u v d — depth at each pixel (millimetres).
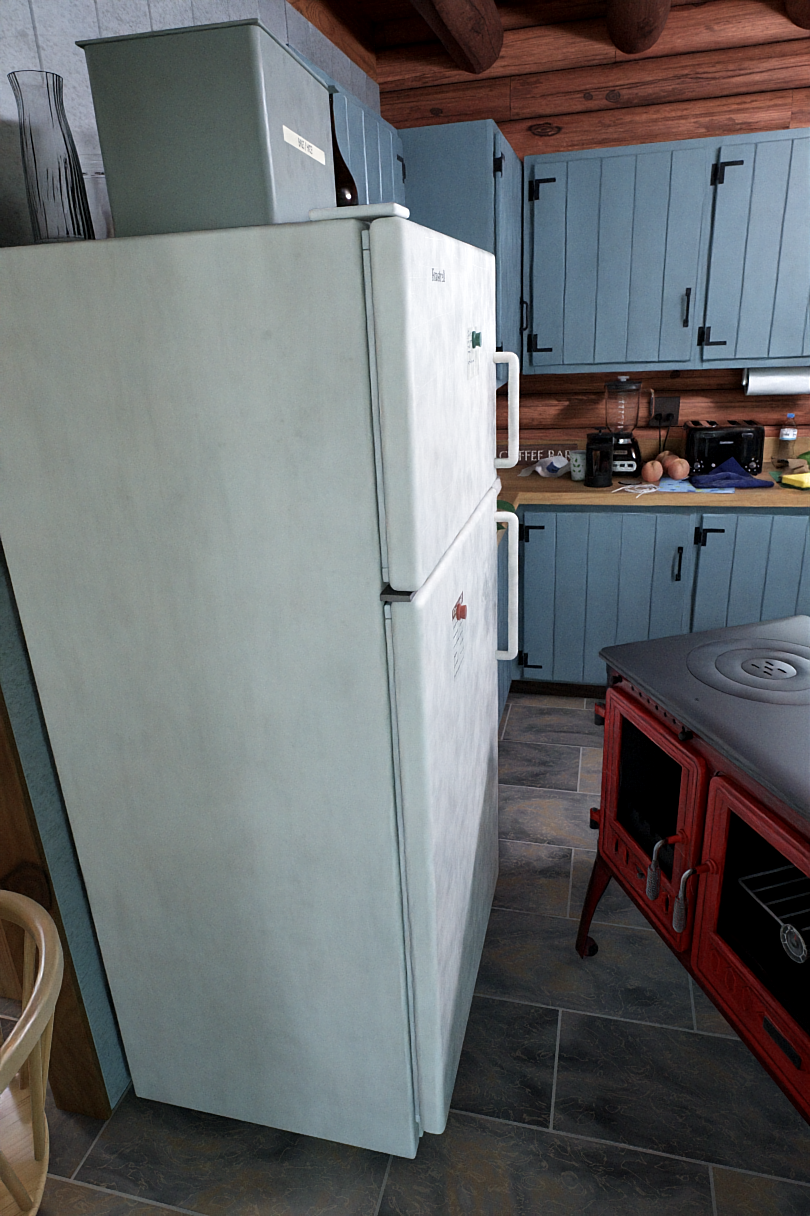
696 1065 1703
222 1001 1482
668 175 2737
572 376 3365
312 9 2478
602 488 2956
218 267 980
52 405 1110
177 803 1327
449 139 2311
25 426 1134
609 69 2956
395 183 2270
